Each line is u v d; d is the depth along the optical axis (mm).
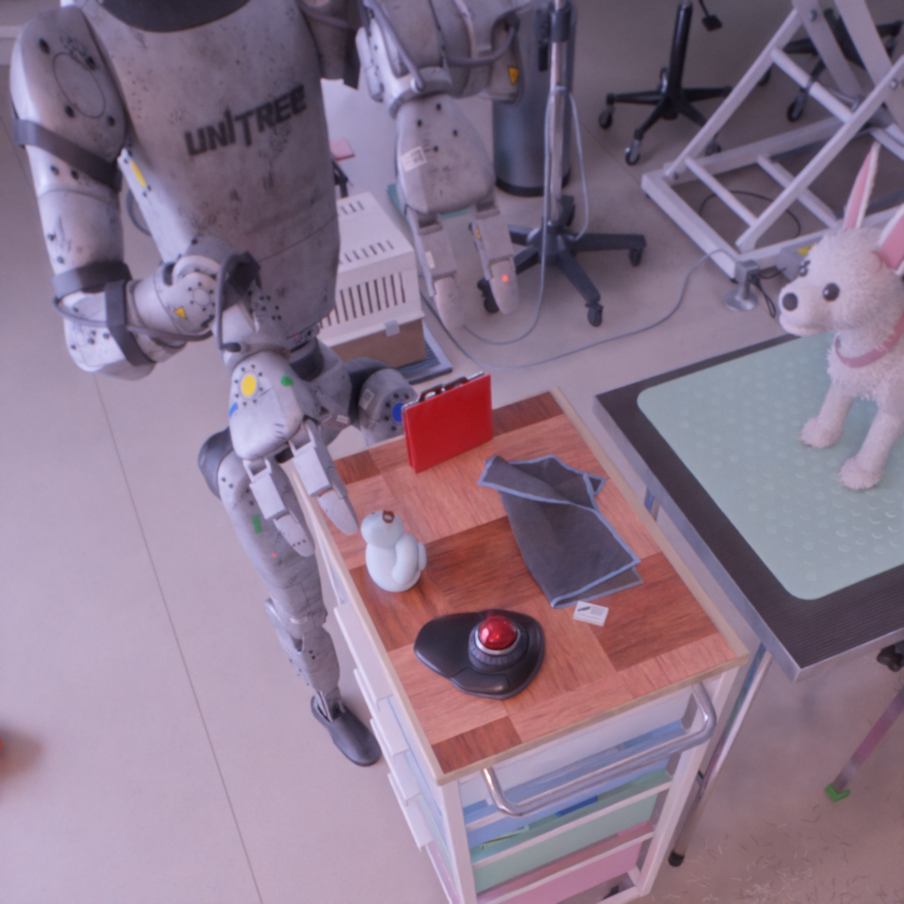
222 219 845
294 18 801
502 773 892
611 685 800
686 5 2534
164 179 803
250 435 753
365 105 2954
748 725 1707
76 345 776
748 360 1053
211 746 1707
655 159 2750
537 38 1940
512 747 771
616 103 2926
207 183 812
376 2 663
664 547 884
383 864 1576
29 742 1720
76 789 1666
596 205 2626
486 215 748
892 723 1006
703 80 2979
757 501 938
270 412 739
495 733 777
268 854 1590
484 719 784
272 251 901
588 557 874
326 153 879
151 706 1757
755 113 2868
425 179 716
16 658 1824
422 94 702
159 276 724
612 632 830
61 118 733
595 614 832
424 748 773
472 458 951
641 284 2422
